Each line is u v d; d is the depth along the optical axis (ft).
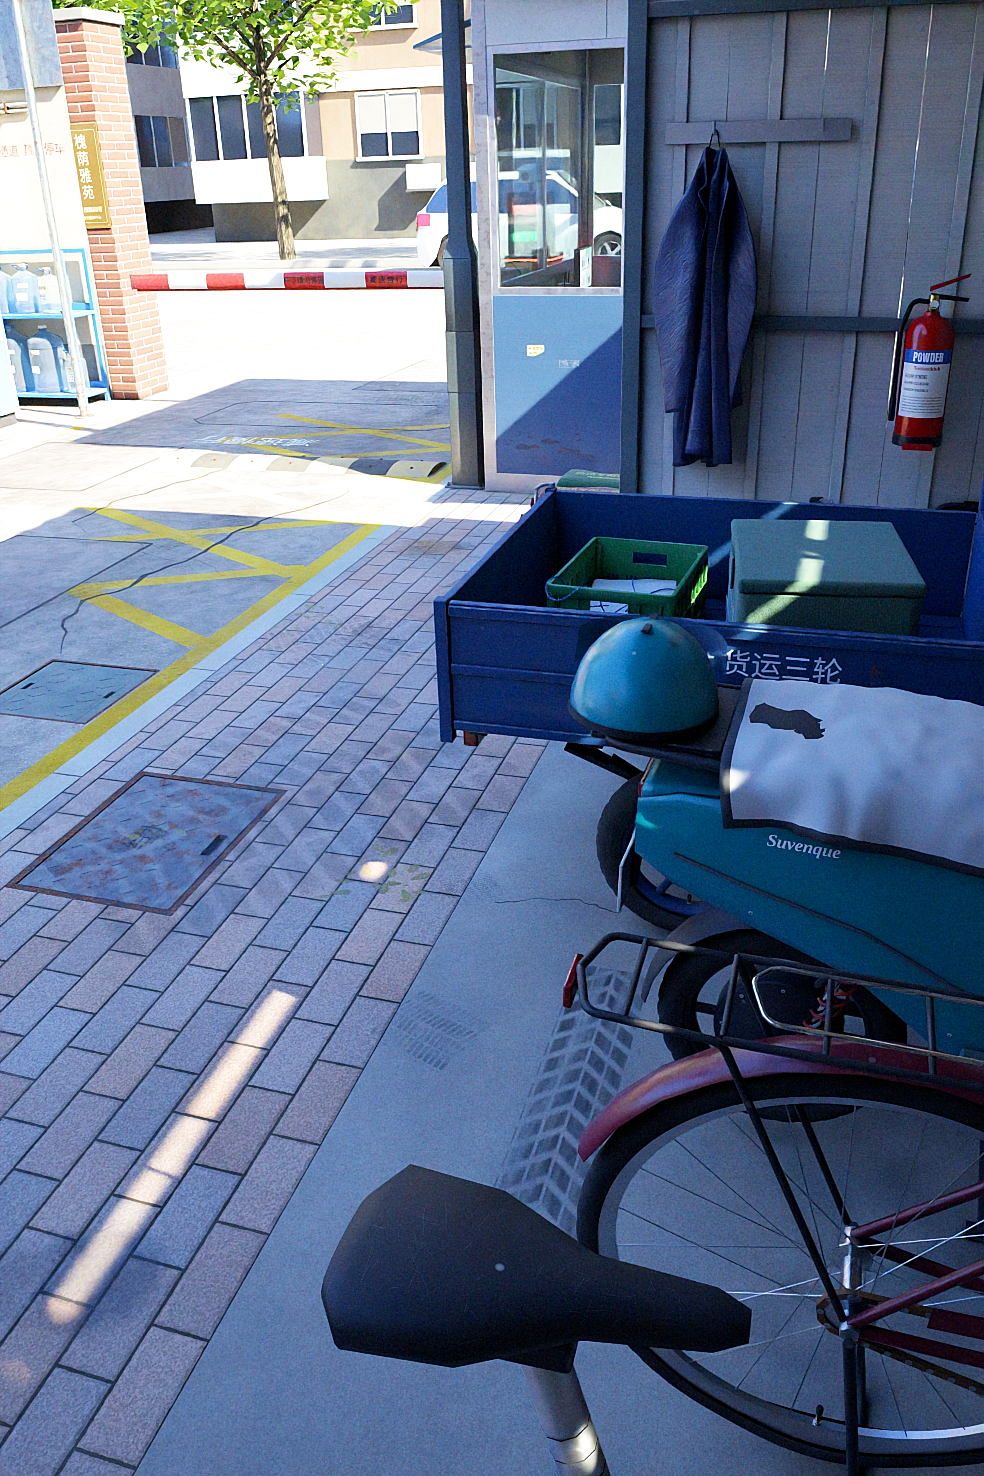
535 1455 4.969
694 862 5.442
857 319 11.795
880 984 3.885
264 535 17.854
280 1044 7.415
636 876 6.146
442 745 11.194
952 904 5.051
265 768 10.866
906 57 10.781
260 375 32.178
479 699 7.724
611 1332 2.243
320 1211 6.203
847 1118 6.695
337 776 10.682
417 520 18.357
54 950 8.381
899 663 6.779
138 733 11.626
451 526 17.994
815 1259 4.026
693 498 9.627
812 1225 6.023
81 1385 5.312
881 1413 5.084
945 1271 4.405
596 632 7.264
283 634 14.000
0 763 11.112
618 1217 6.113
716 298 11.803
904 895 5.104
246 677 12.839
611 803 8.038
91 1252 5.990
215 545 17.447
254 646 13.673
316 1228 6.102
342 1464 4.954
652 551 9.579
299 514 18.890
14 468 22.641
